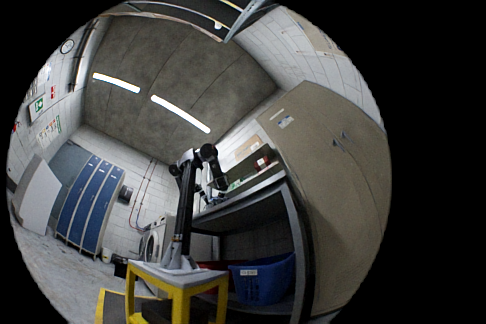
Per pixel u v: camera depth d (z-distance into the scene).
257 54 0.813
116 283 0.615
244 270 0.423
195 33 0.724
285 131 0.692
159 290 0.668
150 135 2.603
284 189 0.432
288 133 0.663
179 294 0.183
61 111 0.759
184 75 1.477
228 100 1.855
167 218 1.152
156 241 1.052
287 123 0.686
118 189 1.994
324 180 0.355
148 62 1.163
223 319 0.215
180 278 0.253
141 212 2.294
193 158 0.756
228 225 1.089
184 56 1.148
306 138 0.512
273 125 0.823
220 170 0.681
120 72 1.183
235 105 1.922
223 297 0.300
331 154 0.328
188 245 0.474
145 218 2.286
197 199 2.341
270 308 0.196
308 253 0.447
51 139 0.795
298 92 0.586
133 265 0.334
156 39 0.755
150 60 1.135
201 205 2.129
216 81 1.557
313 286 0.239
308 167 0.471
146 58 1.079
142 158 2.972
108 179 1.714
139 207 2.318
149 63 1.186
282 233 0.788
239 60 1.131
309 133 0.492
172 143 2.813
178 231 0.494
